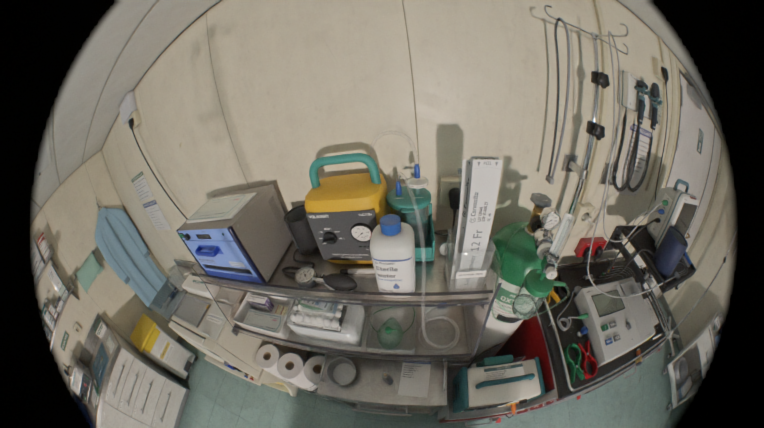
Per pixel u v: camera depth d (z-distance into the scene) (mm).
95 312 470
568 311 575
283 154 610
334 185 544
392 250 420
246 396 1104
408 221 667
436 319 756
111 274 745
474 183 337
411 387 635
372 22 358
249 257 523
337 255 596
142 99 425
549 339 525
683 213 188
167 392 744
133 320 894
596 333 423
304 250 671
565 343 488
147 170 680
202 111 511
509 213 648
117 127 483
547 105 415
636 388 479
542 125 454
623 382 614
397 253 422
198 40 334
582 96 360
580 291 560
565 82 355
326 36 386
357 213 499
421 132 533
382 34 379
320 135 565
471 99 457
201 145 596
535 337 642
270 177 666
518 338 790
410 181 522
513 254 503
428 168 595
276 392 1165
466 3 291
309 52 414
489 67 394
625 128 327
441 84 446
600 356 367
